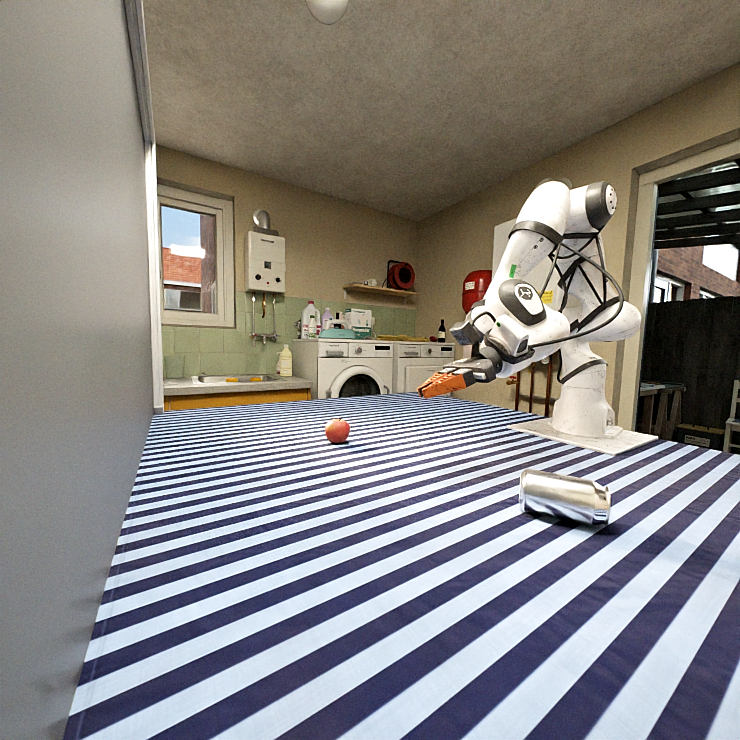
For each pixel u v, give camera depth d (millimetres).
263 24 1229
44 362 192
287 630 283
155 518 458
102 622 287
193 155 2098
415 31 1243
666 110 1540
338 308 2739
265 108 1667
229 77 1478
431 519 472
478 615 304
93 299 315
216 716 217
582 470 678
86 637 259
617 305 848
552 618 302
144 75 794
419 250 3121
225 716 217
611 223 1745
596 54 1323
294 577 348
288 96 1583
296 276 2529
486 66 1390
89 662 251
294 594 324
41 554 180
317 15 1020
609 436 899
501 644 274
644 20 1183
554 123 1730
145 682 237
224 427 960
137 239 746
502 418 1170
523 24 1207
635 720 220
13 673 147
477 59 1358
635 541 428
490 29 1229
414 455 749
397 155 2051
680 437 3687
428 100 1589
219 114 1718
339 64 1397
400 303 3091
